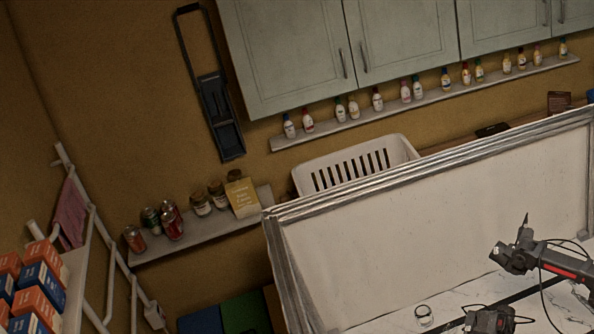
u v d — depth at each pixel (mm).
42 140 1458
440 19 1989
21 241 1140
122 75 1687
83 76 1595
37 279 878
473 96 2619
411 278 1977
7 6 1317
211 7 1780
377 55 1925
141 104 1776
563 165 2115
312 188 2177
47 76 1508
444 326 1959
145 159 1873
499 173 1961
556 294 2093
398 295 1982
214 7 1787
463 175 1881
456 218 1962
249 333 2176
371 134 2417
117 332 1629
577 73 2897
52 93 1544
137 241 1814
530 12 2187
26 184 1263
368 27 1855
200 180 2052
